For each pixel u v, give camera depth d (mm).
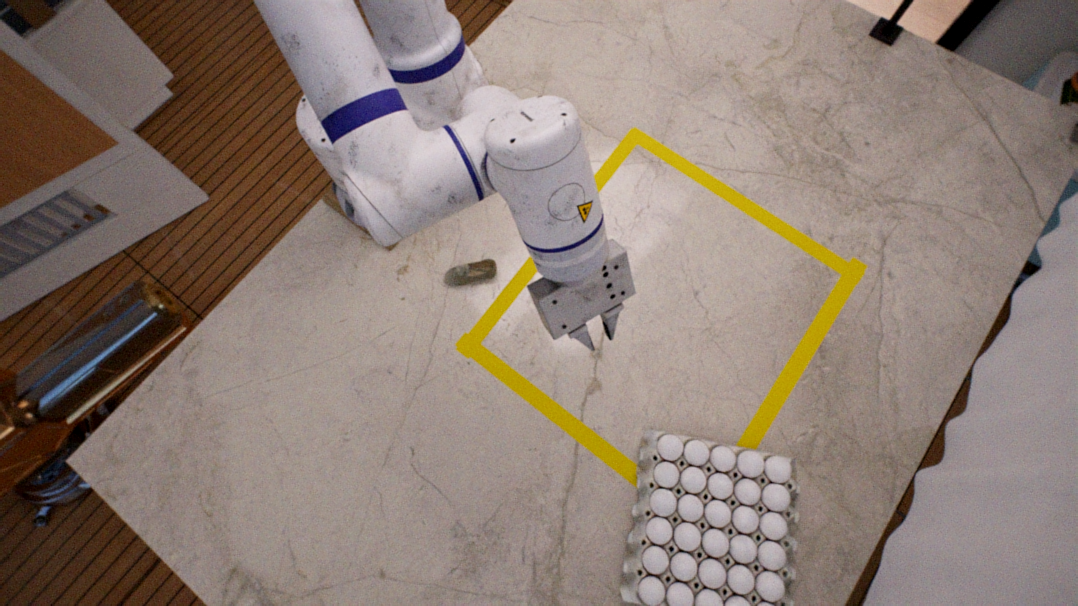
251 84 2307
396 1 850
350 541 1030
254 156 2193
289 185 2146
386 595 999
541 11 1421
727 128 1294
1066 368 881
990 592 743
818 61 1348
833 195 1231
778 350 1123
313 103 628
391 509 1046
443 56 937
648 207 1234
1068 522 700
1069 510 711
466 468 1066
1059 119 1277
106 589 1706
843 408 1082
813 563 997
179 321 1666
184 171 2180
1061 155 1247
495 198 1252
